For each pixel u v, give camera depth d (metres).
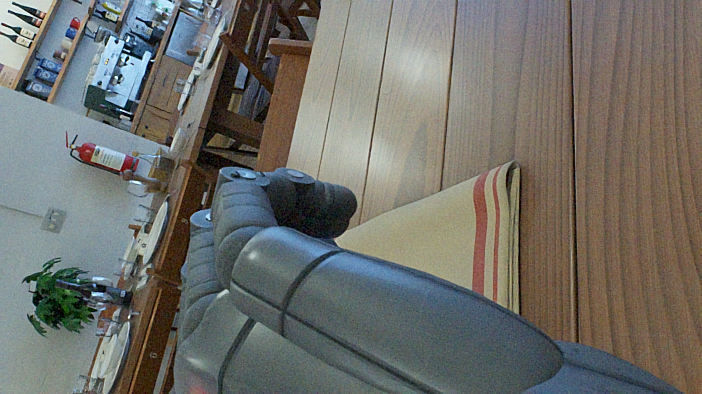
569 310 0.368
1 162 3.501
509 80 0.509
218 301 0.109
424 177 0.584
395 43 0.767
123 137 3.974
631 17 0.405
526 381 0.080
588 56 0.430
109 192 3.817
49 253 3.513
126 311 2.280
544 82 0.465
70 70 5.124
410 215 0.557
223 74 2.477
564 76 0.446
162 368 3.700
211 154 2.872
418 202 0.560
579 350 0.089
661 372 0.302
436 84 0.627
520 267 0.419
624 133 0.376
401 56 0.735
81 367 3.441
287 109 1.209
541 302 0.391
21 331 3.318
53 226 3.544
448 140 0.566
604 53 0.417
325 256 0.098
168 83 4.967
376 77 0.786
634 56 0.390
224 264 0.104
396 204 0.617
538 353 0.084
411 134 0.640
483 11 0.590
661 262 0.322
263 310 0.098
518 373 0.081
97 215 3.734
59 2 5.151
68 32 5.042
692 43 0.353
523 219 0.434
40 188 3.585
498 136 0.496
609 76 0.405
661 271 0.321
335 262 0.097
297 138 1.016
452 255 0.487
